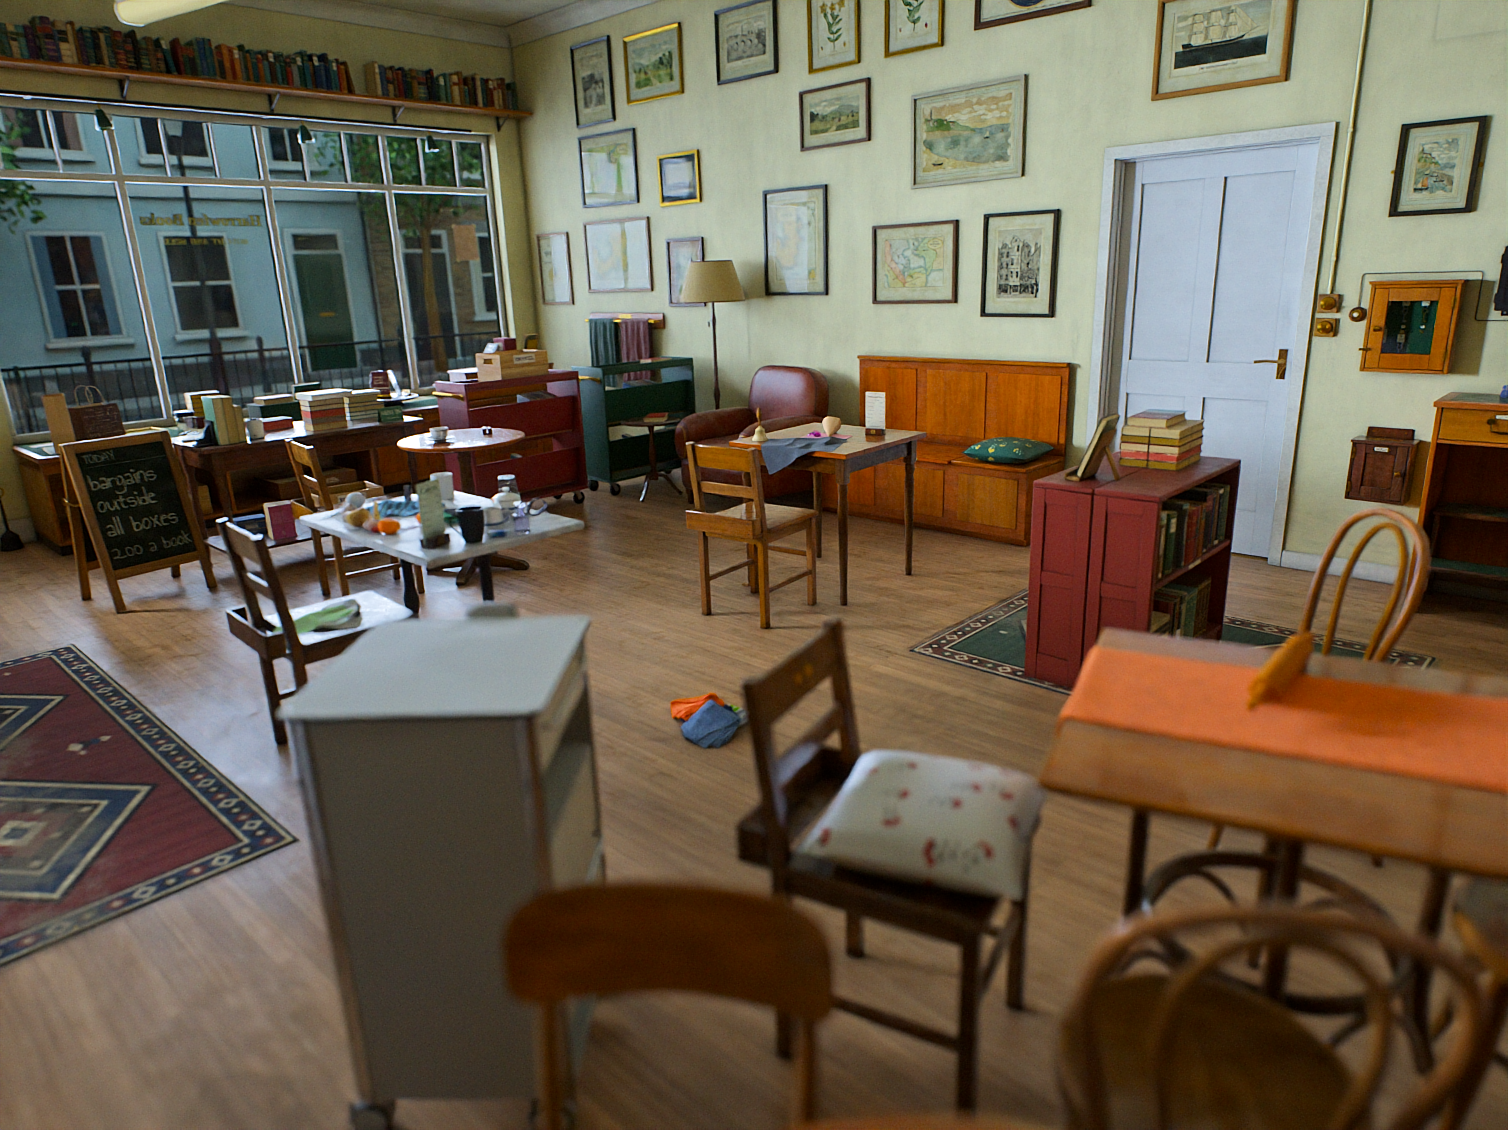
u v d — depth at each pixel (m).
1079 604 3.524
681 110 7.086
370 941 1.697
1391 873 2.493
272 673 3.351
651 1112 1.860
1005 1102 1.854
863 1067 1.947
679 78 7.010
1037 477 5.432
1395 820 1.408
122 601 4.903
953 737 3.294
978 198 5.657
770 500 6.806
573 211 8.186
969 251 5.774
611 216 7.874
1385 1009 0.992
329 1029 2.098
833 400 6.742
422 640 1.873
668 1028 2.066
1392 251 4.355
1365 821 1.408
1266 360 4.822
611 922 1.174
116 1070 2.008
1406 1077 1.877
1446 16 4.042
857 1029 2.045
